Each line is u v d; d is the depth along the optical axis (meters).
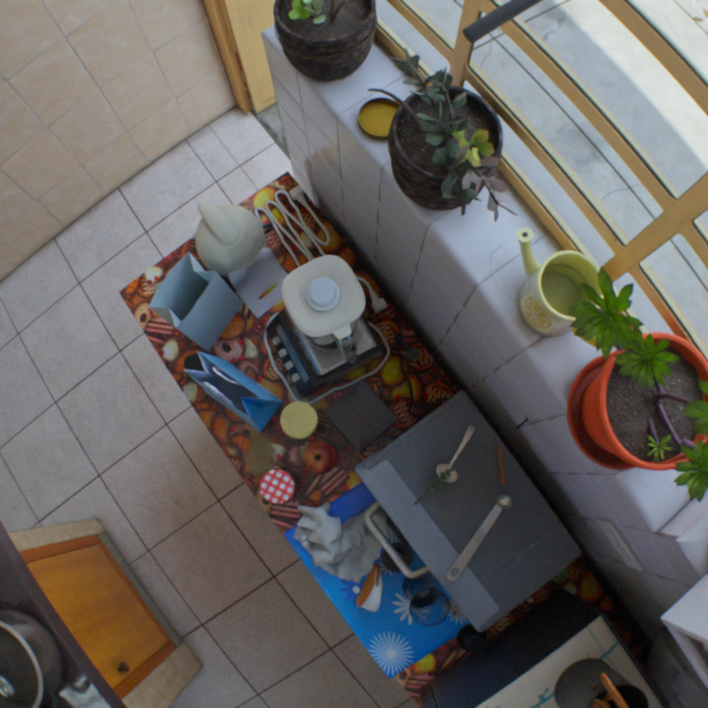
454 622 1.316
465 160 0.776
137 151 2.247
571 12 2.502
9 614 1.232
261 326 1.418
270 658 2.092
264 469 1.369
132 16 1.620
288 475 1.270
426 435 1.183
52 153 1.912
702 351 0.755
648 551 0.941
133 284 1.434
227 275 1.338
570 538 1.152
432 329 1.340
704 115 2.427
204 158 2.379
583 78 2.443
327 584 1.331
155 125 2.182
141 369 2.252
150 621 1.970
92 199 2.308
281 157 2.378
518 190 0.933
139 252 2.320
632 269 0.785
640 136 2.402
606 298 0.692
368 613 1.321
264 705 2.063
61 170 2.024
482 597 1.133
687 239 0.638
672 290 2.299
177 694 1.747
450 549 1.148
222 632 2.106
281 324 1.334
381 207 1.083
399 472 1.172
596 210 0.787
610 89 2.437
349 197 1.232
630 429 0.744
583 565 1.335
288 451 1.376
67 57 1.587
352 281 1.048
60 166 2.001
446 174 0.821
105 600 1.785
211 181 2.364
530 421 1.114
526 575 1.141
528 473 1.392
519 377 1.011
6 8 1.265
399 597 1.326
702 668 0.655
